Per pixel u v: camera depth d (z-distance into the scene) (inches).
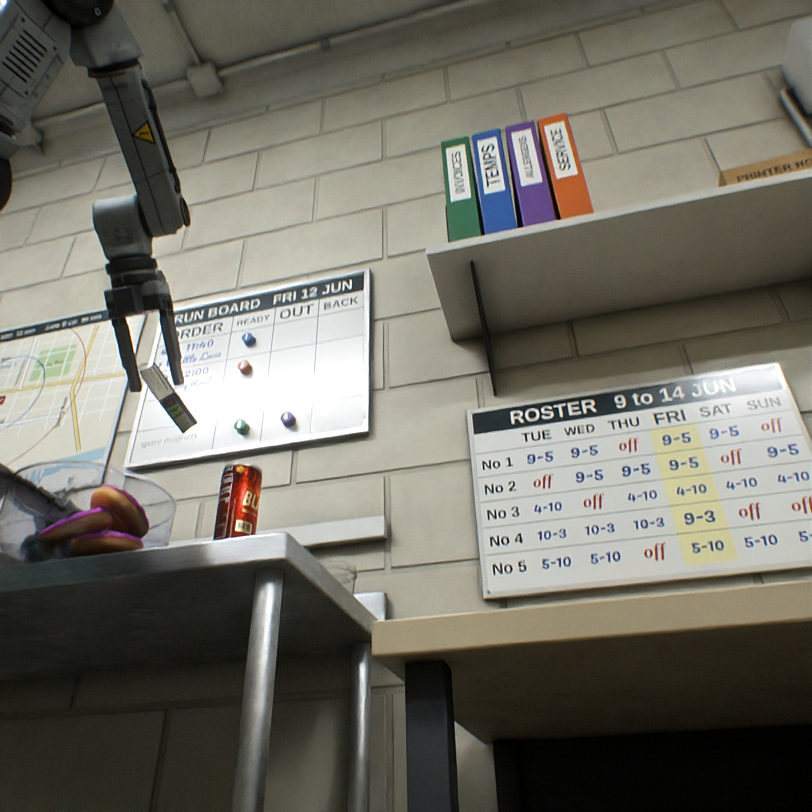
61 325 70.04
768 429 43.79
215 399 58.23
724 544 40.56
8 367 68.49
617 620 18.03
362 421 52.67
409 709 19.07
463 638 18.84
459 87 75.75
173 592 32.48
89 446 59.30
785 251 47.44
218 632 38.84
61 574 31.53
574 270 48.72
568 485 45.32
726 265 48.53
